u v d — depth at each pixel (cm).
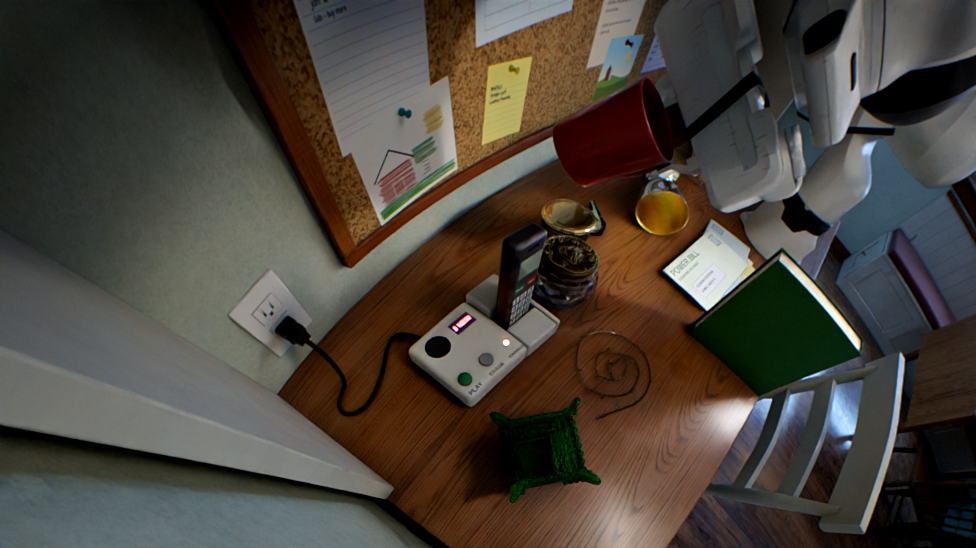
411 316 38.1
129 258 10.2
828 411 44.6
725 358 40.5
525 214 37.2
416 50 10.0
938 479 86.8
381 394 39.0
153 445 7.3
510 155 28.4
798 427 123.9
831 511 37.2
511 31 11.2
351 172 18.1
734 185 14.7
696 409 42.2
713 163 14.2
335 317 36.6
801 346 28.4
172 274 13.9
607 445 41.8
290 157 13.0
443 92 14.9
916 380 87.3
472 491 41.1
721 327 35.5
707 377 41.9
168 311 16.0
